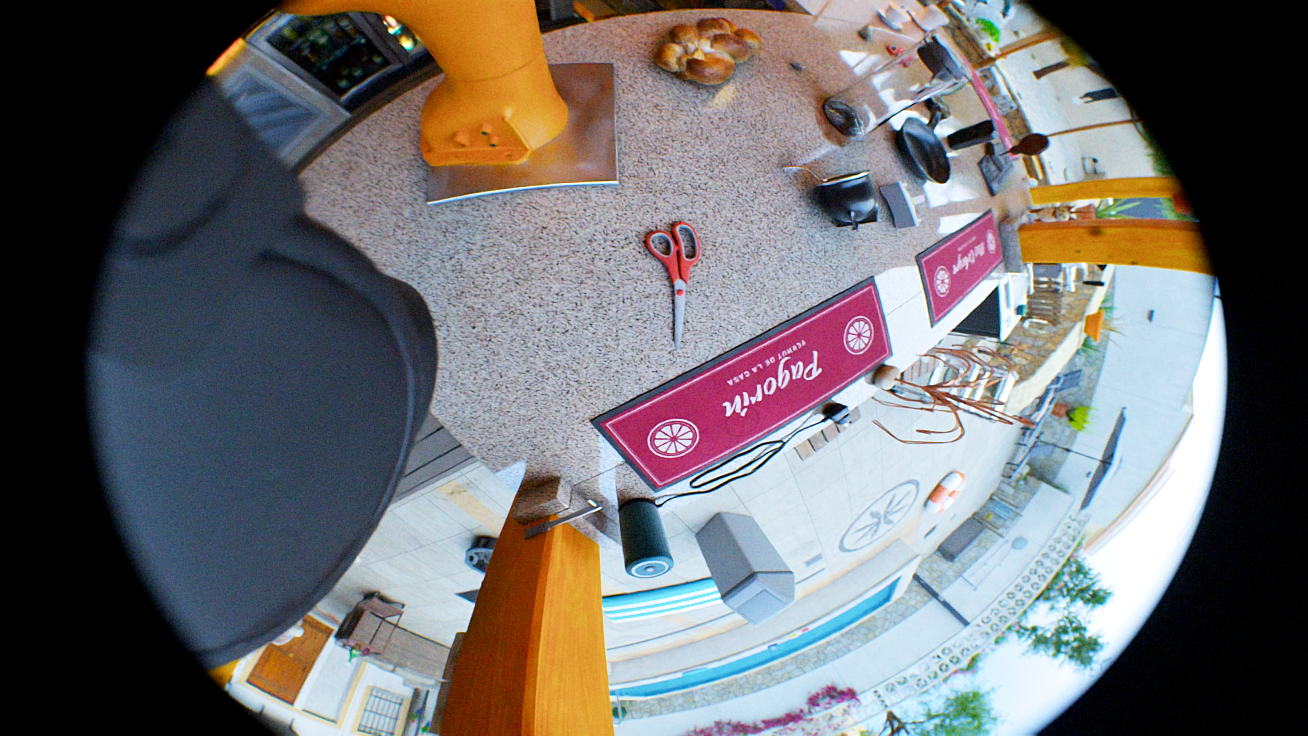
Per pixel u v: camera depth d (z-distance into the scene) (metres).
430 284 0.319
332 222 0.247
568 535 0.386
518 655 0.163
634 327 0.392
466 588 1.710
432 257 0.308
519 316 0.359
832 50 0.261
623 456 0.448
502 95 0.169
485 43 0.094
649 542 0.370
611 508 0.484
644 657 2.787
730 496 1.765
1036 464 4.319
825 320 0.439
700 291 0.392
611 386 0.412
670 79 0.274
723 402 0.449
